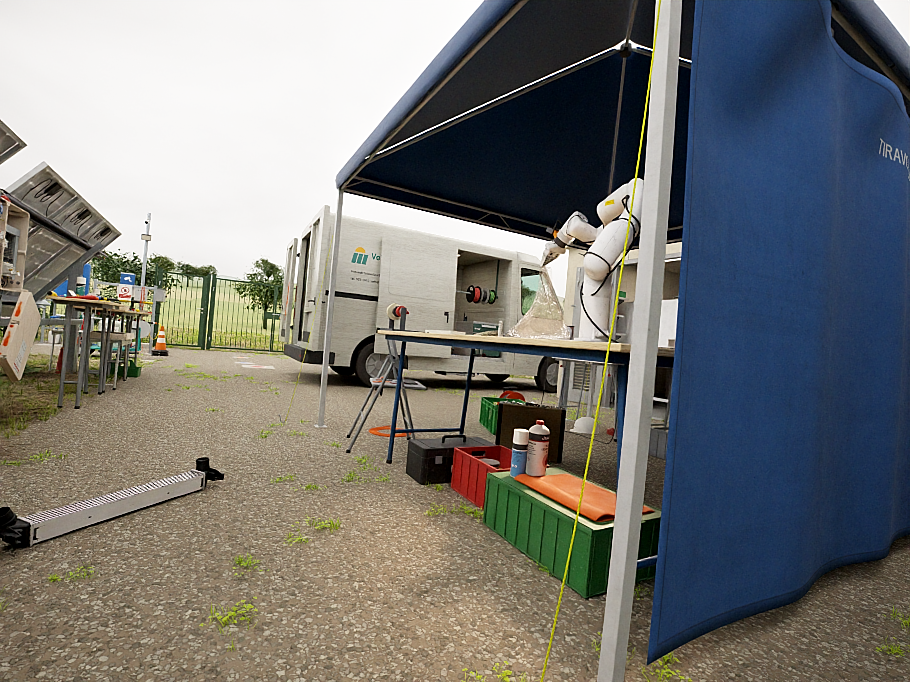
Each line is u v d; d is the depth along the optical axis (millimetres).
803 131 1253
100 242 5542
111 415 3196
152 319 8656
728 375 1123
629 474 914
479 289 7508
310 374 7529
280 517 1758
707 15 1016
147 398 3990
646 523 1471
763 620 1295
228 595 1210
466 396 2853
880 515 1582
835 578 1590
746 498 1162
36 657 900
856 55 1791
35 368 4485
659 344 6281
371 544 1603
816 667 1089
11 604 1055
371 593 1292
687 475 1025
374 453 2858
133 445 2518
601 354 1142
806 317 1250
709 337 1072
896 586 1547
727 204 1119
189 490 1890
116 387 4419
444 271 6732
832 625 1283
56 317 7117
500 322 1830
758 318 1179
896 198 1602
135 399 3893
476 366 7166
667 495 974
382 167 3574
